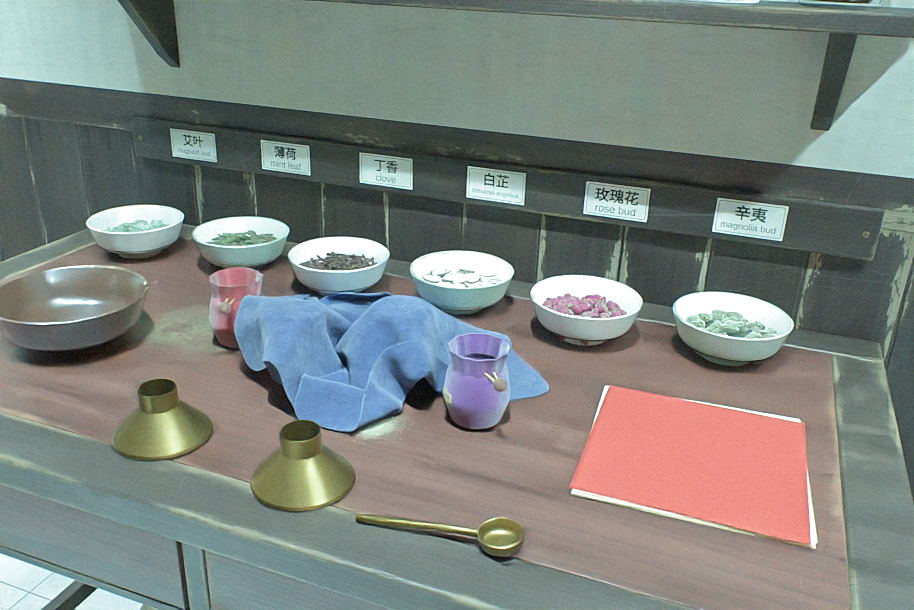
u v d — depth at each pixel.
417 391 0.879
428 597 0.612
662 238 1.102
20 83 1.408
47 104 1.404
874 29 0.813
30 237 1.538
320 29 1.170
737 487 0.730
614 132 1.073
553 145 1.109
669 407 0.854
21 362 0.910
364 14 1.138
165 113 1.321
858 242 1.002
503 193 1.146
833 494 0.734
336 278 1.051
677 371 0.940
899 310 1.028
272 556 0.659
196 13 1.233
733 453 0.779
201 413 0.799
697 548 0.662
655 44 1.015
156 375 0.893
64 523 0.775
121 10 1.279
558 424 0.827
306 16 1.170
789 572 0.639
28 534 0.803
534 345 0.990
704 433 0.810
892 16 0.803
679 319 0.947
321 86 1.202
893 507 0.718
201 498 0.699
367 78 1.171
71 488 0.722
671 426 0.820
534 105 1.098
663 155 1.061
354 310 1.058
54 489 0.731
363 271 1.058
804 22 0.832
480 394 0.784
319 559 0.640
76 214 1.474
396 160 1.187
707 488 0.727
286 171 1.262
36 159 1.459
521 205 1.143
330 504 0.698
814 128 0.982
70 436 0.778
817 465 0.775
